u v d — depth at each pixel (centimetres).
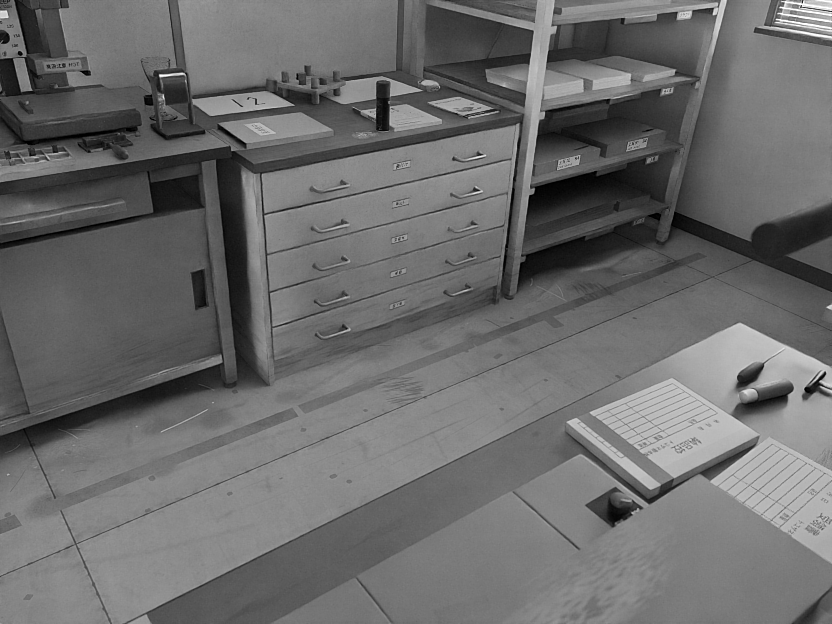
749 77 315.6
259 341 236.0
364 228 234.7
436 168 241.8
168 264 208.0
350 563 80.6
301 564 80.2
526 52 340.0
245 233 220.0
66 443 213.6
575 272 319.2
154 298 210.0
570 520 77.2
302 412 229.6
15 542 182.7
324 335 244.5
